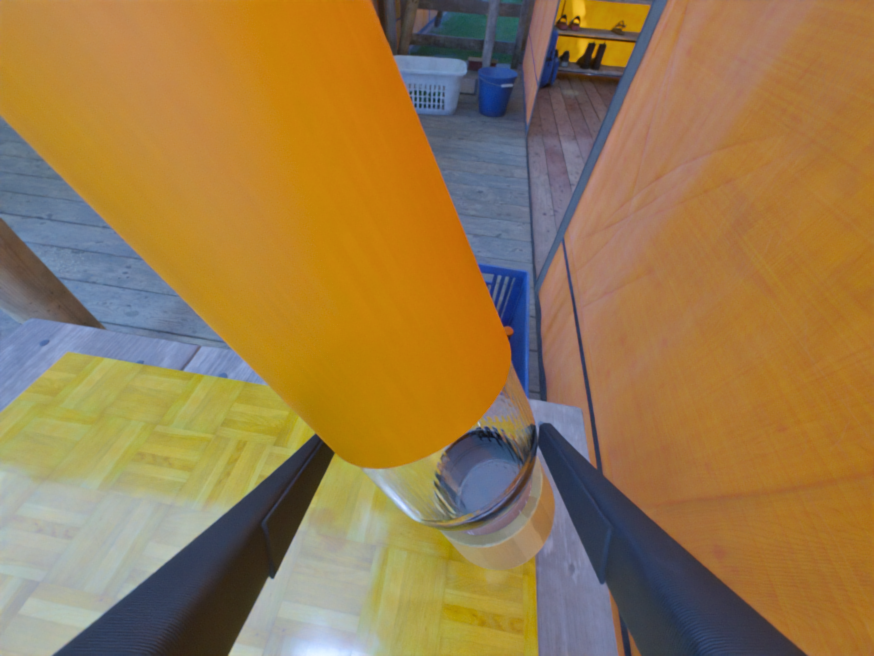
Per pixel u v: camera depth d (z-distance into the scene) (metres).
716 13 0.402
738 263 0.317
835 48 0.253
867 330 0.208
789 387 0.250
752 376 0.282
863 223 0.219
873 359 0.203
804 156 0.268
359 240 0.053
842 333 0.221
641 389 0.443
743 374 0.291
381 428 0.070
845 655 0.194
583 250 0.747
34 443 0.246
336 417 0.069
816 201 0.252
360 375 0.062
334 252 0.051
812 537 0.220
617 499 0.075
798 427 0.240
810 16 0.276
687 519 0.328
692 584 0.054
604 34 2.764
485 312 0.079
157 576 0.055
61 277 1.111
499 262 1.273
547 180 1.739
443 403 0.071
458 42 3.168
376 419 0.068
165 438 0.253
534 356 0.991
